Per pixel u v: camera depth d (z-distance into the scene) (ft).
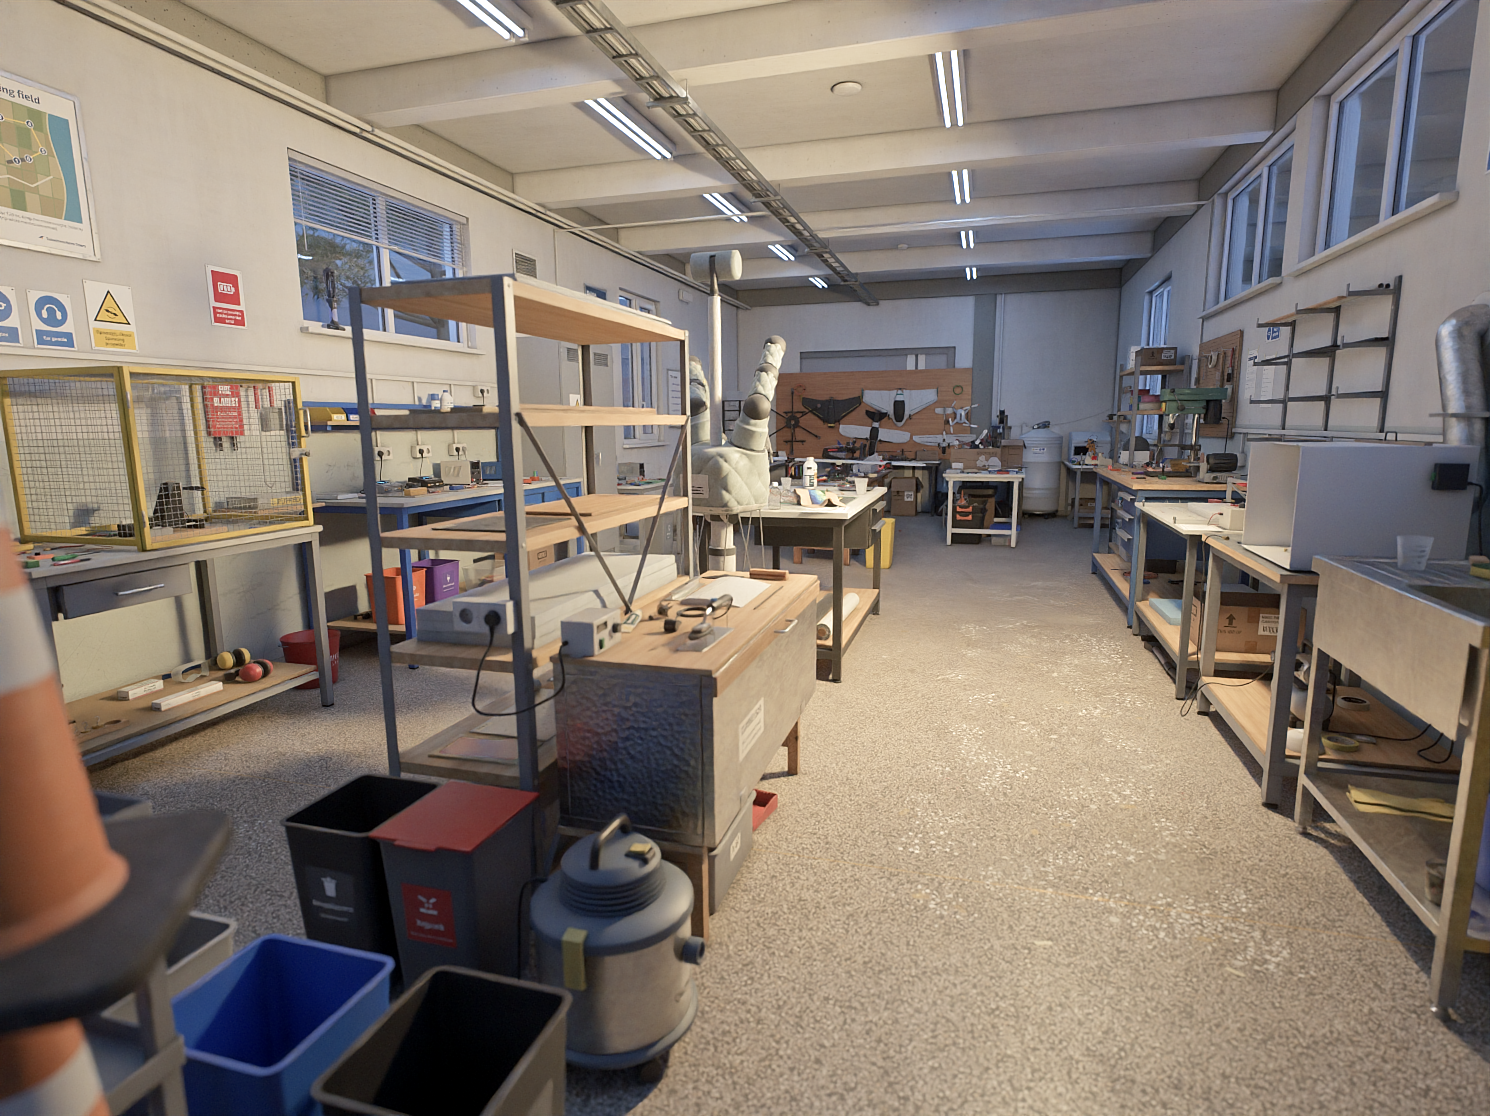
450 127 17.426
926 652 15.175
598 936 5.091
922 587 21.113
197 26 12.452
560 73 13.544
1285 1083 5.270
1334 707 10.397
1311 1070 5.373
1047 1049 5.575
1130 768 10.046
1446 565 7.574
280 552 14.351
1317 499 8.419
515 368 6.230
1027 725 11.496
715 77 13.232
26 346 10.448
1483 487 8.590
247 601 13.745
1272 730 8.836
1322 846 8.175
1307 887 7.465
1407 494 8.187
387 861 5.780
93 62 11.085
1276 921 6.966
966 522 28.268
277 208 14.012
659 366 30.715
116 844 2.277
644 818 6.466
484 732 7.681
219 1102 3.821
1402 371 10.712
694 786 6.290
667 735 6.285
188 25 12.314
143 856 2.212
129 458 9.541
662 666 6.183
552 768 7.040
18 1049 1.962
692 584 9.072
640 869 5.335
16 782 1.850
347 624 15.022
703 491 11.317
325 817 6.417
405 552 14.063
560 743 6.578
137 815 3.175
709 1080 5.342
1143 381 29.625
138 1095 3.223
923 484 38.392
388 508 14.015
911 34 11.936
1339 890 7.413
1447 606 5.853
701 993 6.158
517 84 13.789
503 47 13.759
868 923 6.996
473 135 17.920
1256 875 7.669
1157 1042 5.628
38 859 1.881
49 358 10.709
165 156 12.094
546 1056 3.945
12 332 10.283
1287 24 13.237
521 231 21.246
